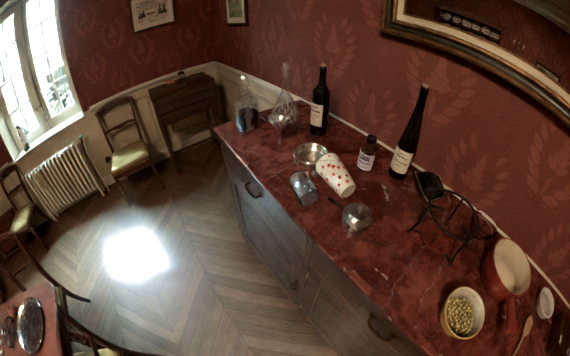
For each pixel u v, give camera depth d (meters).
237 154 0.860
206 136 2.682
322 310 0.846
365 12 0.692
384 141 0.921
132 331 1.016
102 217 1.745
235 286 1.386
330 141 0.929
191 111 1.937
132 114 1.937
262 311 1.259
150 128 2.163
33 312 0.362
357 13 0.723
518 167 0.434
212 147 2.624
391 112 0.828
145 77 1.823
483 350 0.267
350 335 0.707
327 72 1.027
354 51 0.838
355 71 0.887
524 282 0.323
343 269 0.510
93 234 1.577
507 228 0.511
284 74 1.321
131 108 1.809
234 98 2.153
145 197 1.986
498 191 0.525
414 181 0.743
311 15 0.919
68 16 0.885
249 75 1.680
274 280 1.431
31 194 1.326
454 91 0.562
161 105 1.722
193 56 2.028
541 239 0.370
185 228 1.736
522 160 0.414
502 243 0.437
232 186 1.221
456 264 0.478
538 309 0.256
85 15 1.017
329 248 0.555
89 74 1.386
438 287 0.438
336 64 0.956
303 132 0.981
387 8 0.584
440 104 0.630
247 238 1.502
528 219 0.422
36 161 1.280
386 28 0.628
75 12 0.918
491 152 0.516
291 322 1.204
